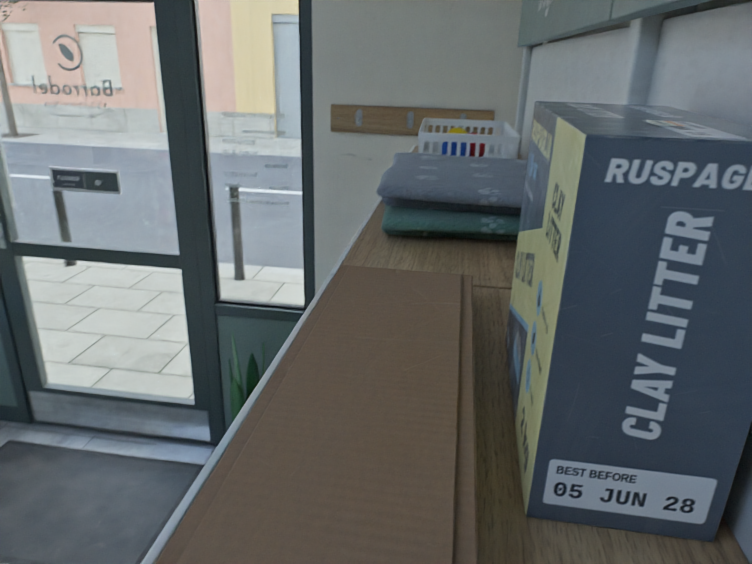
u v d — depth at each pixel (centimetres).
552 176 29.3
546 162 31.9
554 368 25.8
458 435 29.9
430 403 32.1
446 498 25.2
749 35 31.0
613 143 22.0
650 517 27.8
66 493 250.6
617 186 22.5
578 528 28.4
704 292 23.5
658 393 25.4
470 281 50.8
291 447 28.2
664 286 23.7
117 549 223.3
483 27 196.3
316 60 208.4
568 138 25.6
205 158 232.8
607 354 25.1
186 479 260.9
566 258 23.9
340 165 220.9
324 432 29.4
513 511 29.3
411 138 213.2
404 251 68.4
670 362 24.8
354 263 63.9
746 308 23.4
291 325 253.7
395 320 42.1
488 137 112.1
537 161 36.0
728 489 26.5
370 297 46.0
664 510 27.5
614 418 26.2
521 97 142.0
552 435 27.0
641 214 22.8
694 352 24.5
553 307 25.8
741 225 22.3
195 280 252.5
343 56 206.5
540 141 35.3
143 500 248.0
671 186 22.2
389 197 70.4
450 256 67.1
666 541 27.8
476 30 197.0
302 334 40.3
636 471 27.0
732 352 24.2
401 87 207.3
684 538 27.9
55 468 265.3
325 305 45.1
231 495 25.0
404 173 76.5
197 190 236.3
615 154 22.1
